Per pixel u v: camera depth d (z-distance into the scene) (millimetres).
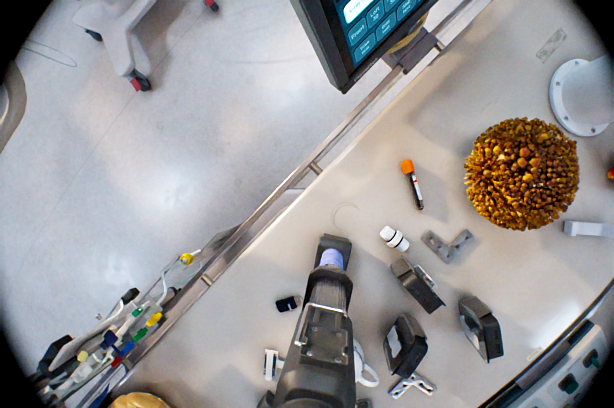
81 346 329
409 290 372
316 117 1242
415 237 455
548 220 336
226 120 1286
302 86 1238
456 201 444
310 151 1257
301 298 483
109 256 1410
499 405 480
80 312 1465
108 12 1109
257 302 492
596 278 426
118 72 1144
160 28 1284
